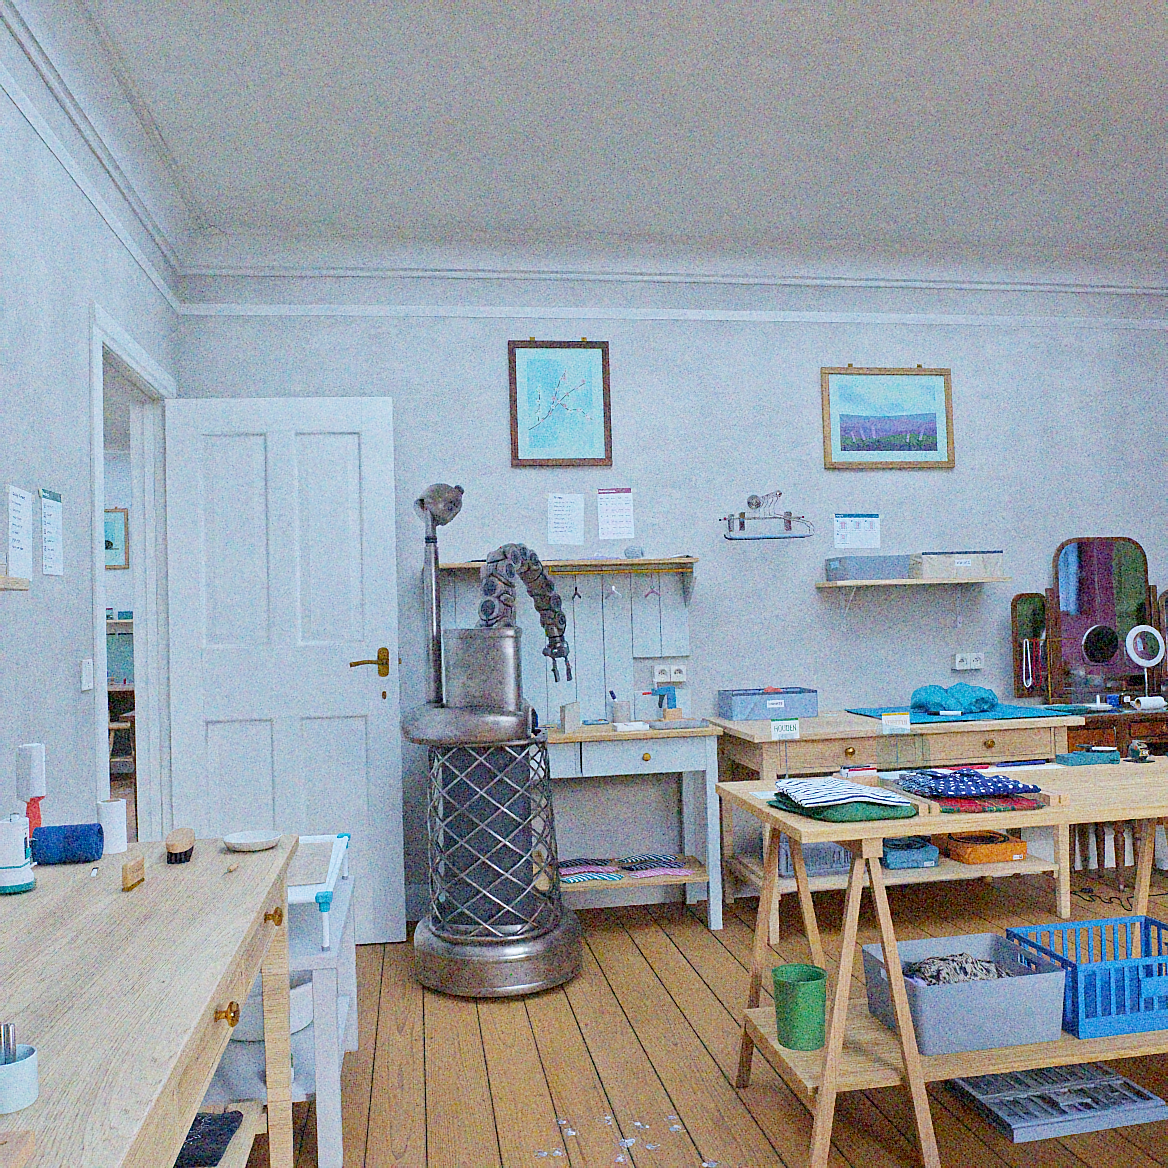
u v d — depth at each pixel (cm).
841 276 453.8
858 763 383.9
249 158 346.2
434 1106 257.8
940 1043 230.8
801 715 425.8
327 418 392.9
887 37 282.8
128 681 871.7
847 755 383.4
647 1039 295.4
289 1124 213.1
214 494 387.7
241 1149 195.6
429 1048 293.4
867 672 453.1
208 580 387.1
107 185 318.5
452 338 430.7
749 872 408.5
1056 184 386.5
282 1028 213.3
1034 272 466.7
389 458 395.1
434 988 333.0
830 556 452.2
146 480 387.5
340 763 390.1
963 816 218.6
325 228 409.7
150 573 386.7
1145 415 477.4
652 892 434.5
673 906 429.4
